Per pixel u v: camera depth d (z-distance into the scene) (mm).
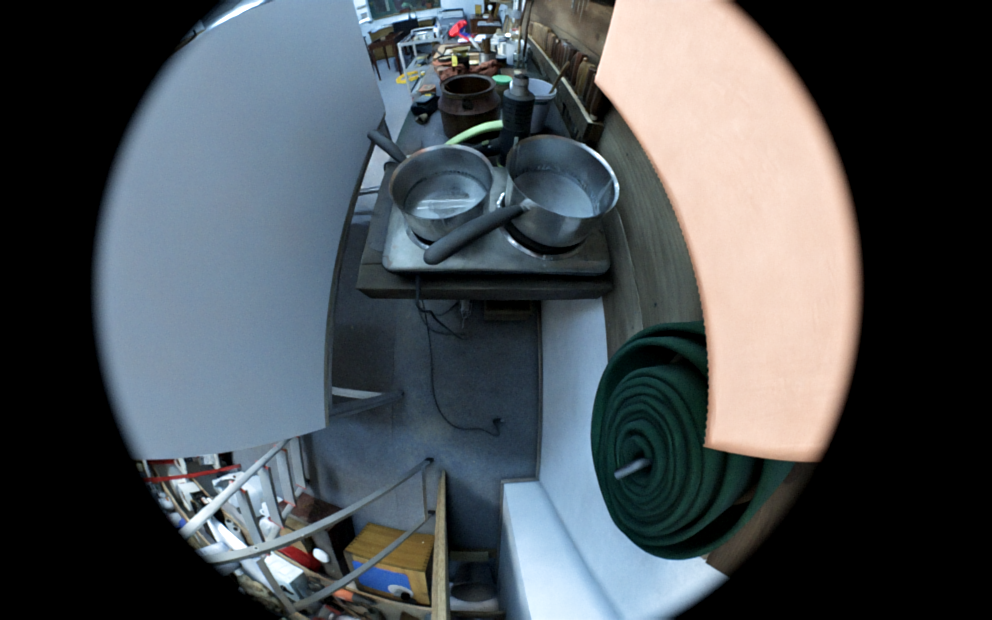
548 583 262
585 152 382
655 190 322
